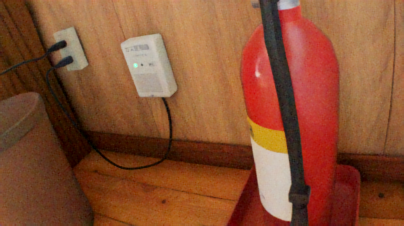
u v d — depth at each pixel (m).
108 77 0.600
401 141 0.393
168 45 0.488
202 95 0.519
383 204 0.402
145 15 0.472
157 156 0.668
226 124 0.533
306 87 0.250
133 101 0.608
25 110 0.501
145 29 0.489
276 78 0.231
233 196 0.515
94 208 0.566
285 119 0.250
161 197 0.556
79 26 0.552
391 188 0.423
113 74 0.588
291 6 0.247
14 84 0.561
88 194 0.611
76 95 0.690
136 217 0.521
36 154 0.390
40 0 0.558
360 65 0.364
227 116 0.522
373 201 0.414
